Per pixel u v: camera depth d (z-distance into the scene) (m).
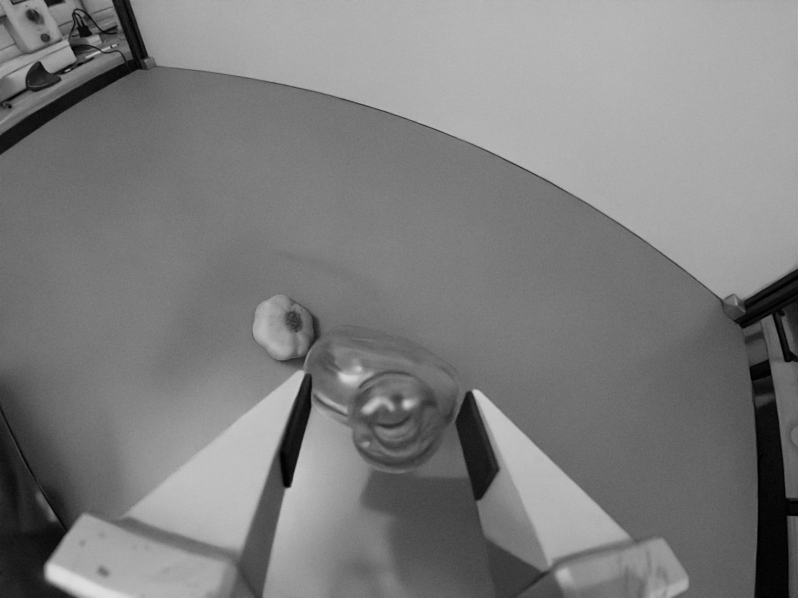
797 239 0.219
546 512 0.052
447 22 0.285
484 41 0.287
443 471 0.208
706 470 0.218
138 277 0.249
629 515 0.196
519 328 0.274
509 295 0.290
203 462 0.052
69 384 0.188
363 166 0.356
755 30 0.131
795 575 0.152
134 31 0.431
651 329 0.297
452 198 0.346
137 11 0.394
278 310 0.213
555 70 0.275
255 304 0.253
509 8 0.241
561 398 0.246
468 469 0.083
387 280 0.281
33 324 0.203
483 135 0.394
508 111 0.348
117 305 0.231
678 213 0.314
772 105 0.160
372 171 0.353
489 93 0.340
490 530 0.065
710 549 0.176
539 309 0.287
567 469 0.215
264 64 0.434
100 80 0.937
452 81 0.349
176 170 0.325
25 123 0.728
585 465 0.218
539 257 0.321
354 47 0.359
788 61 0.129
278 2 0.327
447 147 0.400
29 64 0.468
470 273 0.297
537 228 0.344
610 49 0.224
